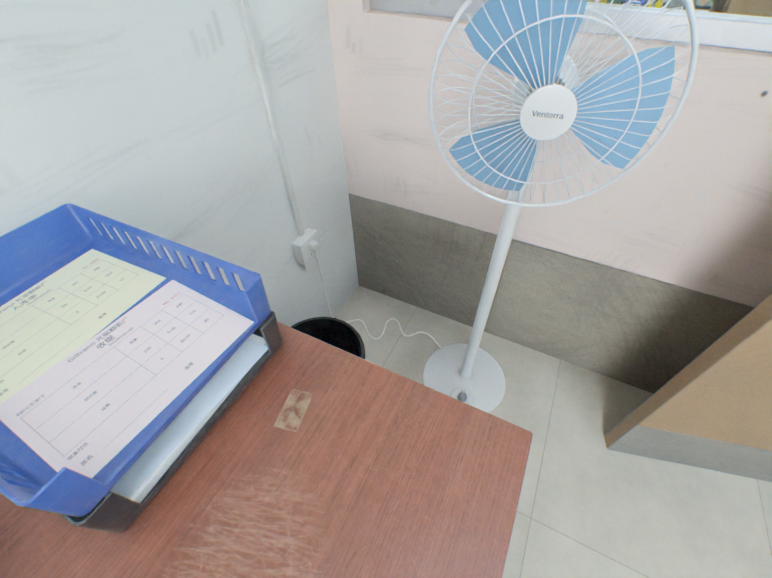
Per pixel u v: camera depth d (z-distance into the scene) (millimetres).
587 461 1095
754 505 1018
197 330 422
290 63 816
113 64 514
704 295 935
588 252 998
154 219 644
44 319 431
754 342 671
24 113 447
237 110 728
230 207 793
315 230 1078
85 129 509
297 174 965
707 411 862
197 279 476
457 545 338
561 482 1054
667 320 1033
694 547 949
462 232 1144
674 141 742
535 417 1189
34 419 346
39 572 321
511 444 403
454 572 324
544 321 1248
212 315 437
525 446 401
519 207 724
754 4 1722
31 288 465
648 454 1083
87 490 286
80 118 500
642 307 1040
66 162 502
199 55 622
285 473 380
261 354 461
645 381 1230
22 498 254
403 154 1046
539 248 1058
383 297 1549
